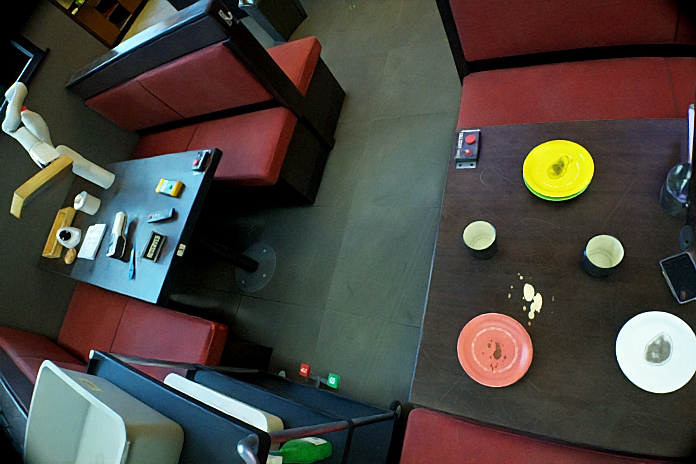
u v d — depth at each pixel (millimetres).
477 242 824
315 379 1527
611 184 740
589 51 1162
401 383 1506
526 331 716
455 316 792
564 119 1134
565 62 1216
